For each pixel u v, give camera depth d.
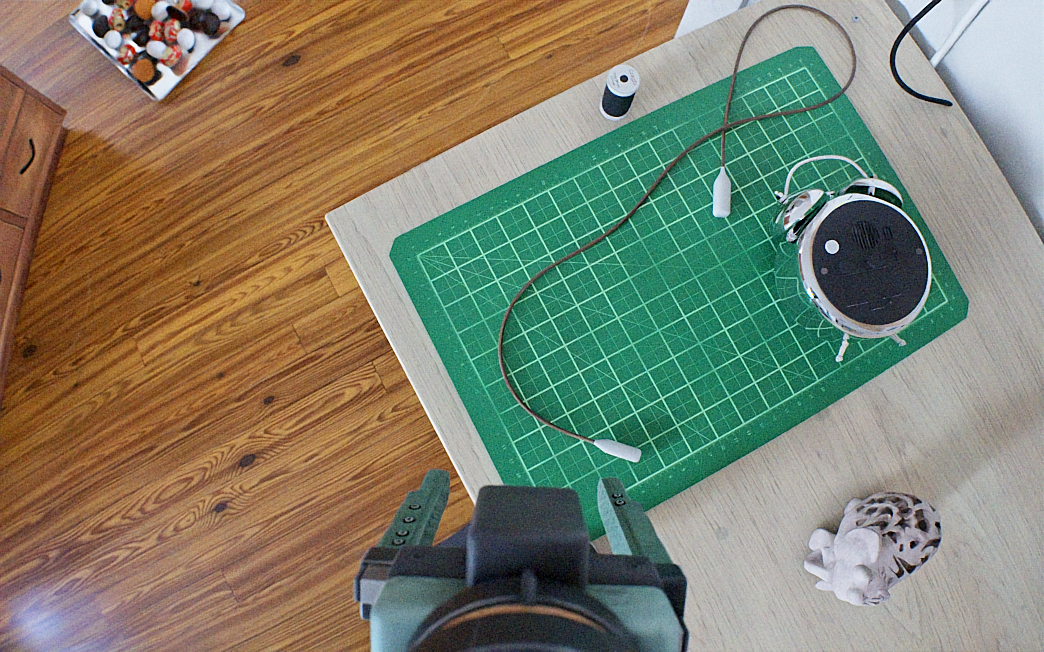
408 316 0.463
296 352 1.319
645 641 0.136
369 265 0.469
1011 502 0.444
